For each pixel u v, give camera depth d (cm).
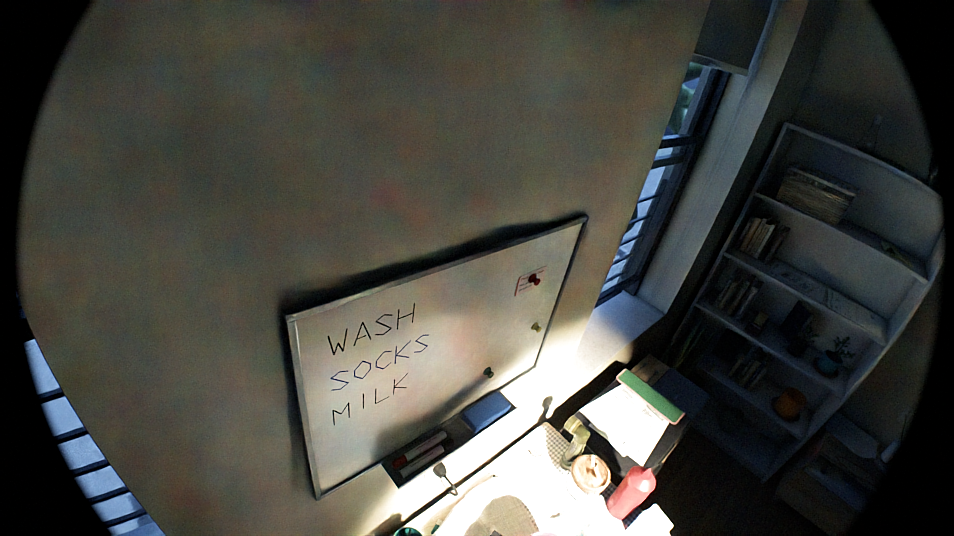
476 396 94.2
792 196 187.9
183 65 28.5
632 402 149.3
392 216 50.7
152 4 24.9
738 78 149.0
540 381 121.4
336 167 42.2
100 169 27.8
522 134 59.3
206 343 41.8
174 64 28.0
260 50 31.8
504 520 109.5
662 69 76.9
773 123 163.7
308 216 42.9
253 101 33.5
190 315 39.0
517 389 111.7
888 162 145.1
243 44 30.7
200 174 33.5
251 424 52.0
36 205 25.1
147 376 38.6
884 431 177.4
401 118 44.5
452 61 45.0
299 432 59.5
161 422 42.2
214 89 30.9
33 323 28.1
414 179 50.1
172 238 34.4
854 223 174.2
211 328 41.4
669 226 186.9
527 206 69.6
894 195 157.8
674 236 186.3
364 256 50.9
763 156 179.9
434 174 51.8
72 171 26.3
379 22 37.3
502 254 70.9
